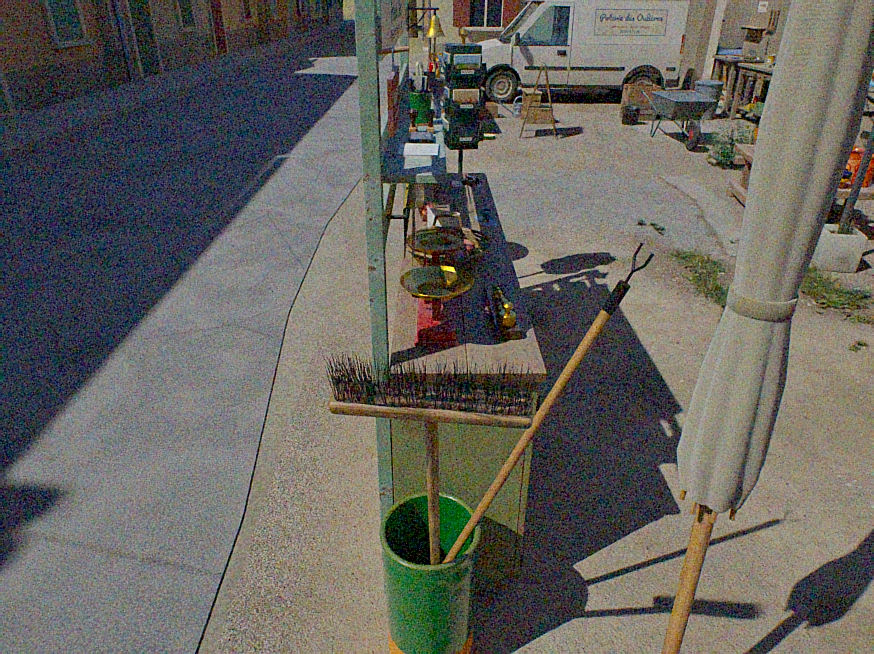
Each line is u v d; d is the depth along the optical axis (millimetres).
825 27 791
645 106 9813
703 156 7728
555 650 1867
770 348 1005
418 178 1412
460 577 1541
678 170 7088
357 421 2860
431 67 8619
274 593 2036
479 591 2025
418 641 1631
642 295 4101
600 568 2137
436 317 1676
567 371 1352
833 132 839
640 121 9878
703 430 1105
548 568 2135
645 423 2867
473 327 1801
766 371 1021
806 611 1996
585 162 7392
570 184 6526
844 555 2196
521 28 10763
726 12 12923
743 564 2158
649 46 10889
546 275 4385
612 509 2383
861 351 3472
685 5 10669
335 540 2236
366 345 3482
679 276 4385
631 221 5462
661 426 2850
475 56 3319
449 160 7424
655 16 10718
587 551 2202
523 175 6837
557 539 2250
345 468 2577
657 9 10680
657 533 2279
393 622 1664
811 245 940
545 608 1995
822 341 3569
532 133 8933
